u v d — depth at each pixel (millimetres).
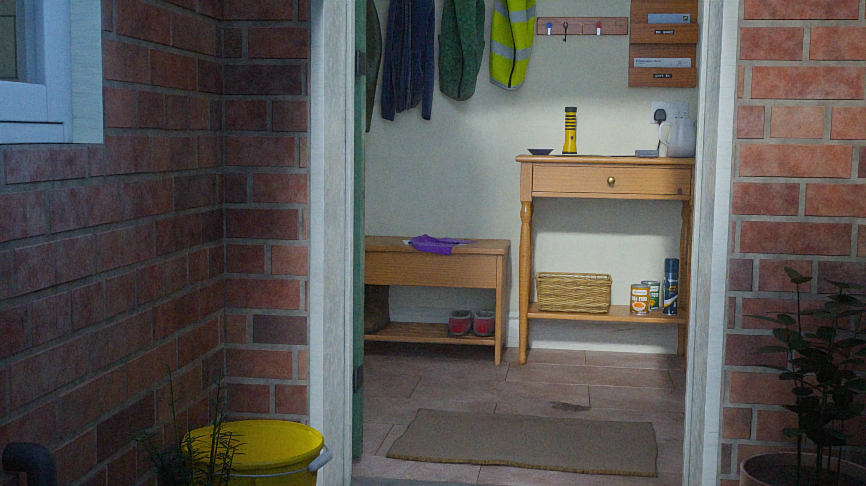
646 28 3837
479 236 4065
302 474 1875
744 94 1994
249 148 2148
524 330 3745
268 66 2123
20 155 1360
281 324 2181
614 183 3635
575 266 4022
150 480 1828
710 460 2081
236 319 2193
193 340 2018
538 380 3522
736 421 2060
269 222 2159
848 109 1966
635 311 3742
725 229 2027
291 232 2153
